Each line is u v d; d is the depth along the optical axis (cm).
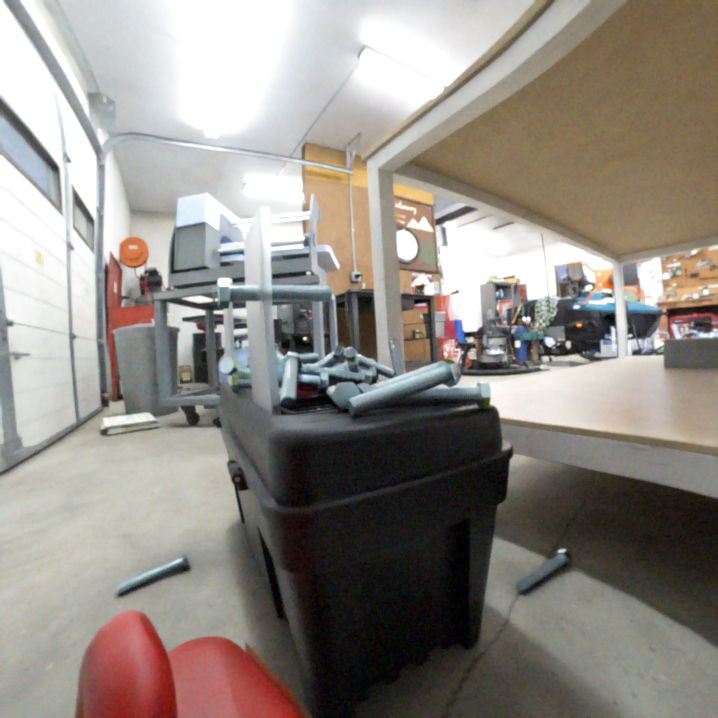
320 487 23.5
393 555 28.9
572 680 28.9
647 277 575.6
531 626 35.3
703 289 493.3
